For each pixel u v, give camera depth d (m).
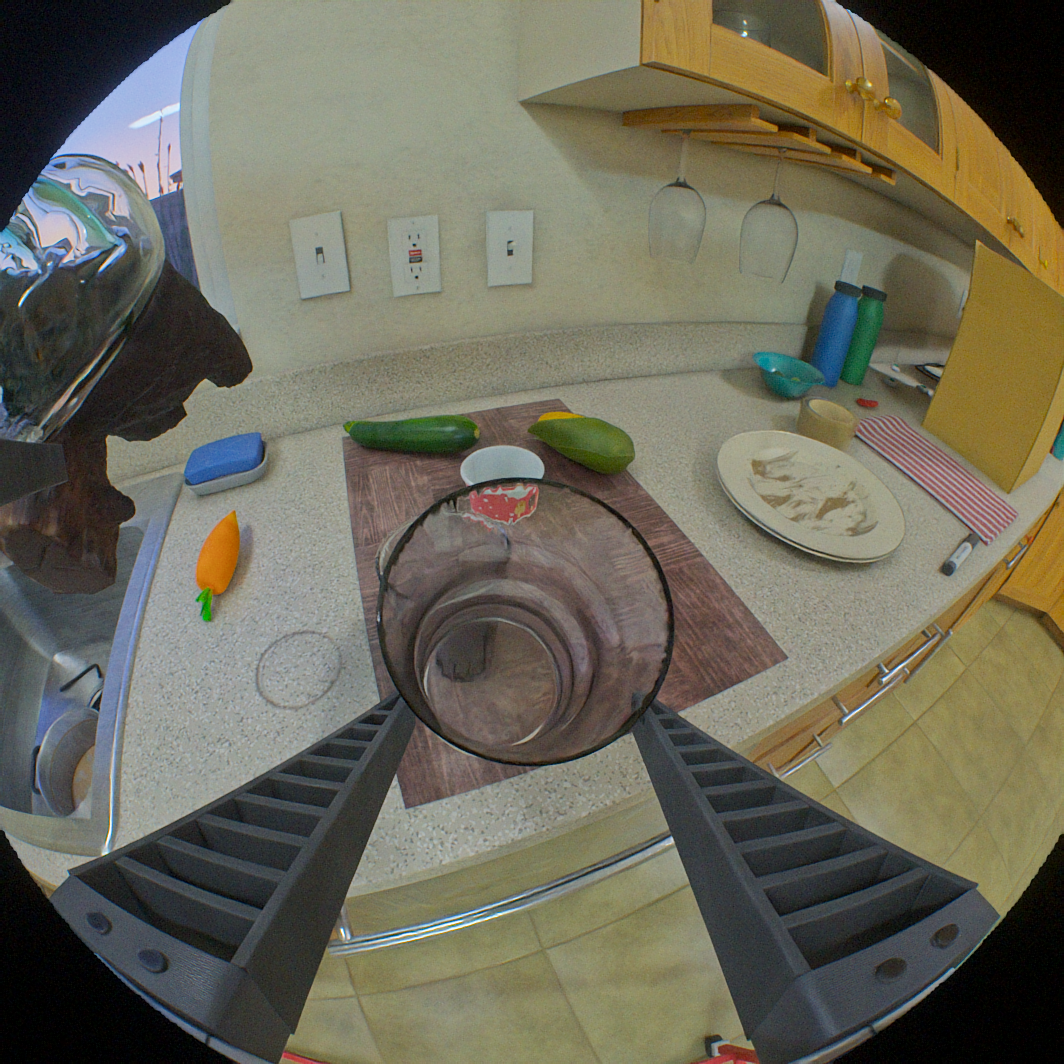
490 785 0.308
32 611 0.481
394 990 0.721
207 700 0.338
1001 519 0.547
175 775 0.282
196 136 0.380
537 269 0.663
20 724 0.387
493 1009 0.704
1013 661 1.323
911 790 1.032
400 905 0.464
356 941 0.333
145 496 0.544
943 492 0.594
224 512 0.526
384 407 0.700
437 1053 0.600
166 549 0.472
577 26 0.309
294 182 0.459
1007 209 0.462
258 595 0.430
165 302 0.143
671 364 0.844
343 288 0.574
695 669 0.382
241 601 0.422
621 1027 0.663
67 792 0.366
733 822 0.064
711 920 0.056
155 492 0.551
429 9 0.349
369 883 0.249
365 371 0.651
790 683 0.369
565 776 0.314
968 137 0.340
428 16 0.358
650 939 0.832
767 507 0.515
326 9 0.298
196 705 0.332
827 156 0.410
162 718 0.317
